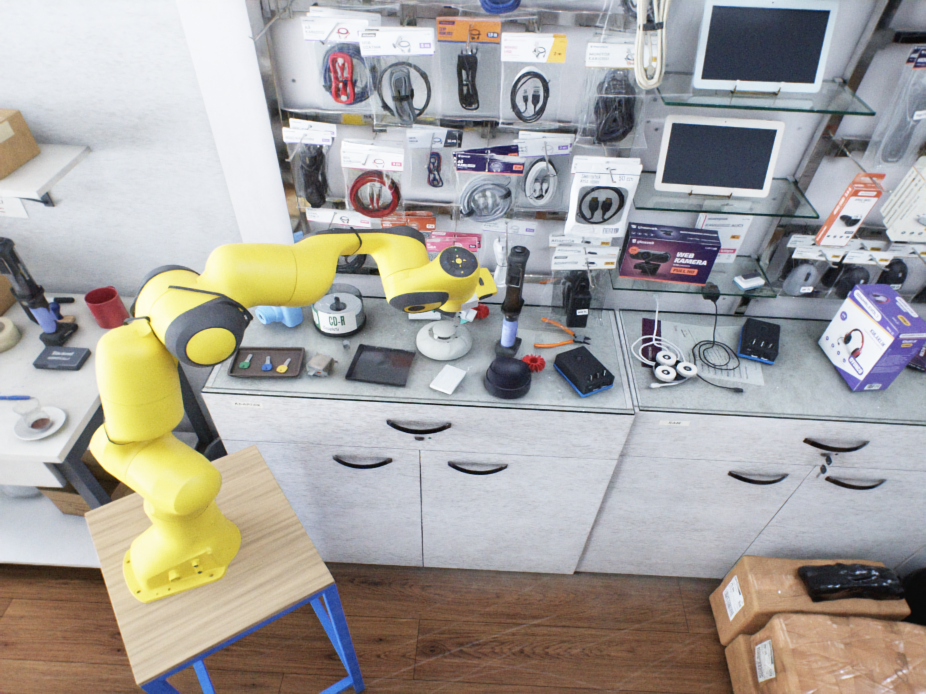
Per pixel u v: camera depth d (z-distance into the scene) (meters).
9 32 1.311
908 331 1.395
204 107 1.416
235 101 1.383
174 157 1.512
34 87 1.396
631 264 1.505
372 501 1.813
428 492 1.764
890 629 1.682
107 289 1.720
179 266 0.986
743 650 1.861
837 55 1.265
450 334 1.562
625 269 1.519
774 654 1.688
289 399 1.474
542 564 2.081
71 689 1.838
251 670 1.897
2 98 1.418
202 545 1.223
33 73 1.373
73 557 1.929
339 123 1.390
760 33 1.168
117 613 1.213
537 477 1.685
